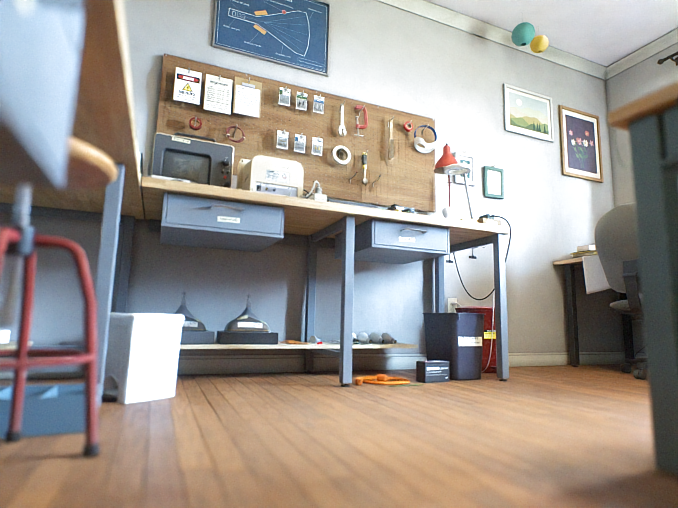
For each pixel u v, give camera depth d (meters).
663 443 0.843
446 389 1.805
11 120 0.366
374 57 2.752
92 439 0.843
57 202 1.806
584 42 3.292
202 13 2.340
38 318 1.876
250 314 2.028
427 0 2.901
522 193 3.115
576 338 2.983
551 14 3.004
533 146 3.221
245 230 1.713
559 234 3.212
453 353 2.113
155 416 1.191
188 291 2.132
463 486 0.732
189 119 2.241
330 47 2.632
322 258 2.437
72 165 0.845
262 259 2.300
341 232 2.272
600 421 1.262
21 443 0.915
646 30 3.143
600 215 3.421
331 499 0.666
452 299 2.748
